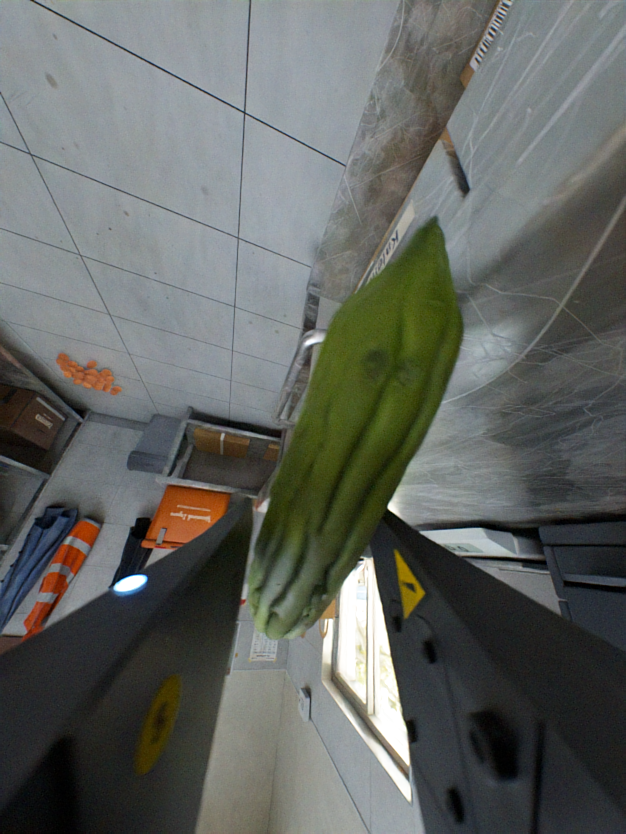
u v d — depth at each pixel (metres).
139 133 0.686
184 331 1.319
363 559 0.940
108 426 2.320
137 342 1.429
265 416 2.080
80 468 2.125
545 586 0.569
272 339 1.311
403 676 0.063
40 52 0.585
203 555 0.058
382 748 0.961
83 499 2.048
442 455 0.168
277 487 0.074
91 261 1.025
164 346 1.437
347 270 0.761
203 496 1.871
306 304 0.746
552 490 0.212
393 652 0.069
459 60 0.430
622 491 0.198
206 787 1.653
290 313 1.157
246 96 0.613
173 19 0.532
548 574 0.549
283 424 0.403
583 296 0.066
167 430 2.199
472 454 0.162
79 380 1.740
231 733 1.787
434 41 0.417
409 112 0.484
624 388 0.095
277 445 2.249
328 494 0.058
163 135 0.685
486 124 0.123
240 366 1.532
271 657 2.024
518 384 0.099
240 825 1.635
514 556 0.371
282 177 0.739
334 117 0.629
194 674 0.052
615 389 0.096
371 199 0.606
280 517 0.070
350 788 1.016
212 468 2.461
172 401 2.002
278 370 1.532
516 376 0.095
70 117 0.672
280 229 0.859
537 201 0.054
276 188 0.762
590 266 0.060
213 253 0.951
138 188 0.795
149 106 0.642
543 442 0.139
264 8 0.512
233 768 1.724
